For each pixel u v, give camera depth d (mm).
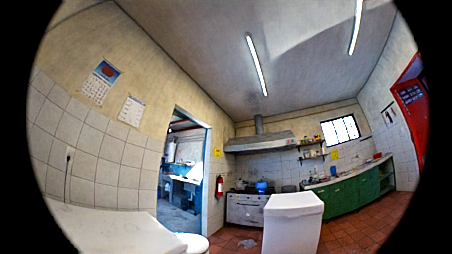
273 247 487
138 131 763
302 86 1690
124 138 623
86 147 299
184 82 1482
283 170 2004
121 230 157
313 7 518
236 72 1549
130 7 469
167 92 1164
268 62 1343
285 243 464
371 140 1014
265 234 624
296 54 1148
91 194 205
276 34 956
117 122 589
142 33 801
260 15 781
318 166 1647
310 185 1229
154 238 230
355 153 1223
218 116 2296
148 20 715
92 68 355
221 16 822
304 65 1280
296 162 1944
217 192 1498
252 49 1124
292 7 613
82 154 254
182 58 1301
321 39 834
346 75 1181
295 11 643
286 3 592
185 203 2224
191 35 1010
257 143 1901
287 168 1982
